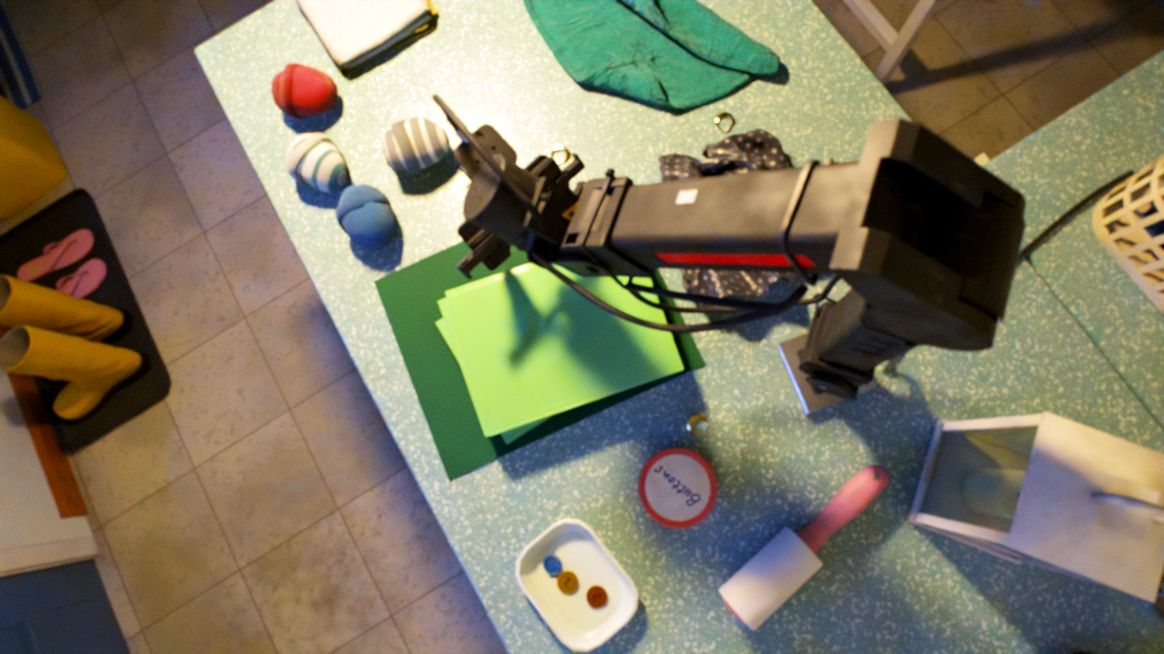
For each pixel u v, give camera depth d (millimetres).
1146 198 641
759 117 794
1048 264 727
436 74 844
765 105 796
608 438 729
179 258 1817
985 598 663
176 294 1795
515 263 779
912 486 691
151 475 1693
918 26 1427
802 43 810
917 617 664
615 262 487
